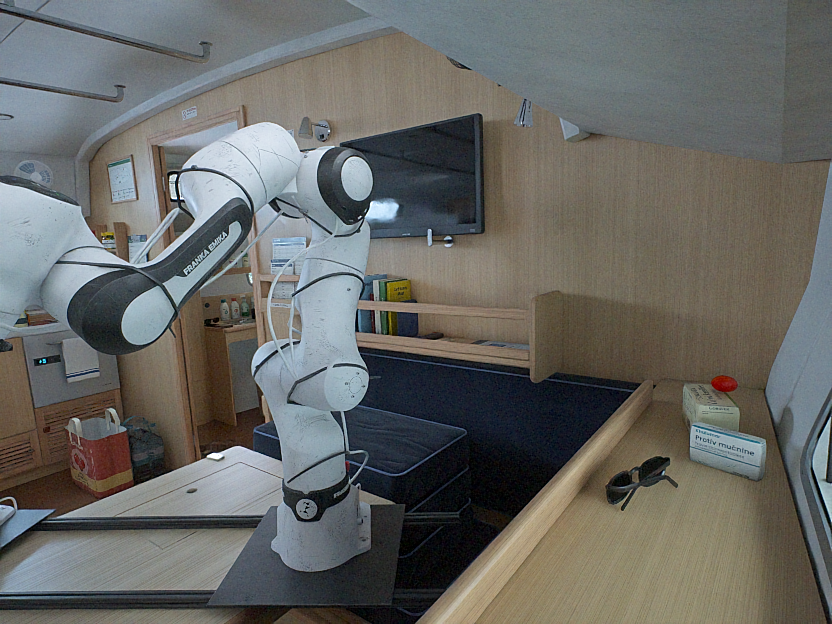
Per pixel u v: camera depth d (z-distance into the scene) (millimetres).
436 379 1612
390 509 1037
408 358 1688
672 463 798
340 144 1685
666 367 1262
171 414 2937
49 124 2620
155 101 2389
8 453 2831
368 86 1696
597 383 1313
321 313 822
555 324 1362
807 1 284
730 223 1135
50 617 810
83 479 2785
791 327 1077
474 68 711
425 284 1678
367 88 1699
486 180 1484
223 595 803
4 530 1024
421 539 1303
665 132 959
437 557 1341
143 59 1928
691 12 328
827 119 619
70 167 3046
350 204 785
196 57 1757
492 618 489
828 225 956
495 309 1320
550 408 1382
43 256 510
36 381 2892
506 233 1471
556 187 1361
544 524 610
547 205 1384
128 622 791
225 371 3689
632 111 790
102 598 819
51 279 539
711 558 565
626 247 1276
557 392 1366
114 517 1065
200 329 3745
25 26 1601
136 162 2730
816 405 722
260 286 2082
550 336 1338
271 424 1591
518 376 1438
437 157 1463
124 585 878
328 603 774
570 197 1342
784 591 511
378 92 1674
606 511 668
